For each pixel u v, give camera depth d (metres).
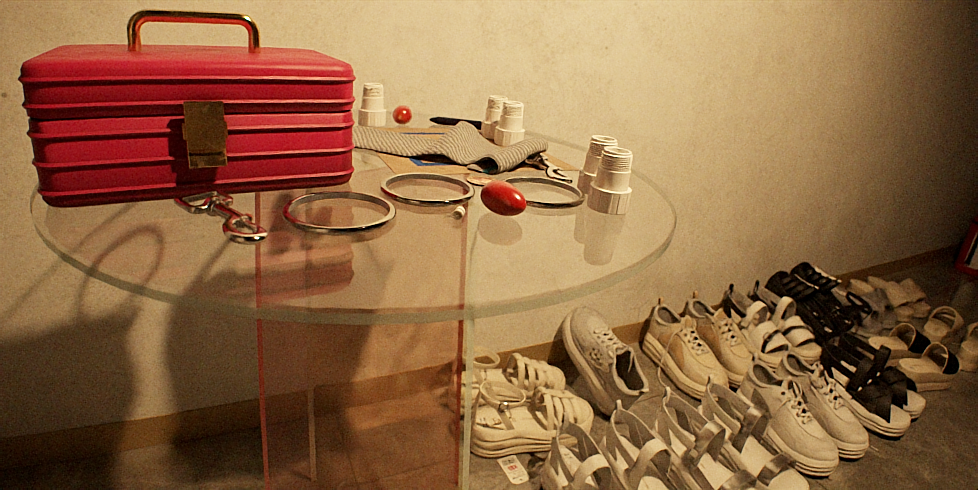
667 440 0.924
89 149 0.312
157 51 0.368
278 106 0.369
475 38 0.838
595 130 1.023
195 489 0.776
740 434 0.924
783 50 1.190
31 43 0.563
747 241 1.416
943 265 2.190
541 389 0.955
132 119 0.320
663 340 1.240
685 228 1.267
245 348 0.859
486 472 0.898
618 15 0.945
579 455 0.880
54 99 0.290
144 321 0.761
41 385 0.716
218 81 0.341
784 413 0.997
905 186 1.783
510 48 0.873
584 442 0.859
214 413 0.873
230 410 0.886
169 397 0.826
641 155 1.106
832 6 1.216
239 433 0.902
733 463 0.932
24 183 0.616
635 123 1.064
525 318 1.134
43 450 0.748
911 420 1.131
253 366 0.878
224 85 0.344
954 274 2.097
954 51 1.610
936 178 1.902
